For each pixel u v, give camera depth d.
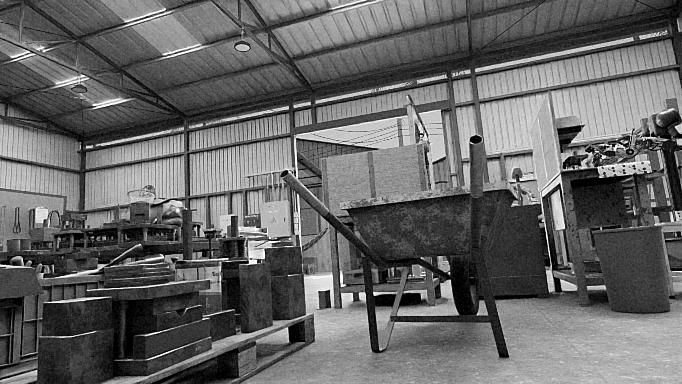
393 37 8.591
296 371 1.507
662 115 2.732
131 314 1.135
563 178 2.669
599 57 8.329
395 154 3.275
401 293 1.874
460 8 7.929
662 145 2.678
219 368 1.437
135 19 8.118
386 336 1.789
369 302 1.669
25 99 10.825
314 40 8.754
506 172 8.648
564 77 8.492
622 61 8.185
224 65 9.534
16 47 8.921
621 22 8.170
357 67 9.656
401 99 9.568
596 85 8.295
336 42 8.817
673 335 1.647
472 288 2.461
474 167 1.147
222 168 10.937
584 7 7.925
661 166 7.755
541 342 1.686
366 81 9.799
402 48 9.014
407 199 1.634
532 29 8.526
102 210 12.111
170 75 9.881
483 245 1.563
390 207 1.680
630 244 2.200
